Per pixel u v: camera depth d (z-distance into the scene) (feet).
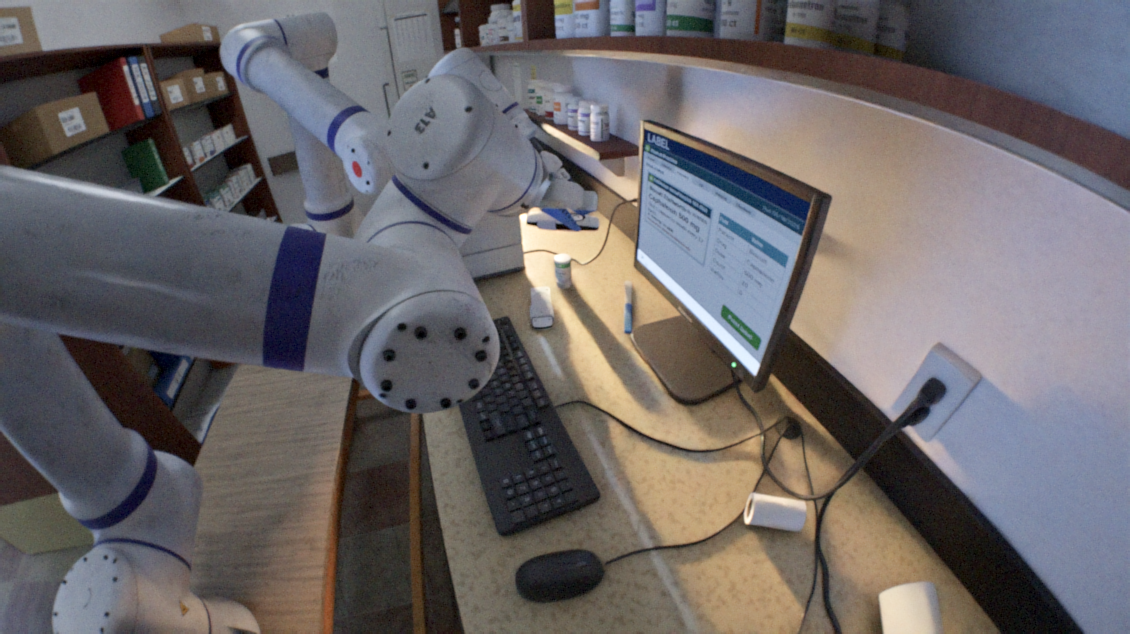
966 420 1.173
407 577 3.855
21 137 1.963
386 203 1.145
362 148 1.793
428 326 0.771
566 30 1.940
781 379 2.194
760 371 1.675
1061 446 0.787
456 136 0.958
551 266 3.359
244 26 2.047
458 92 0.955
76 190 0.436
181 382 4.254
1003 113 0.341
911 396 1.352
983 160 0.934
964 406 1.179
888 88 0.499
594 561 1.434
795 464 1.771
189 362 4.545
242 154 7.868
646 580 1.413
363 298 0.747
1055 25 0.527
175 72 5.518
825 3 0.690
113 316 0.480
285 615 1.603
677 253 2.129
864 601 1.190
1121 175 0.213
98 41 3.272
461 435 2.039
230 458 2.406
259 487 2.240
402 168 1.014
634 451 1.925
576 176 4.551
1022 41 0.643
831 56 0.577
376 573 3.864
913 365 1.401
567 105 3.875
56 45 2.460
